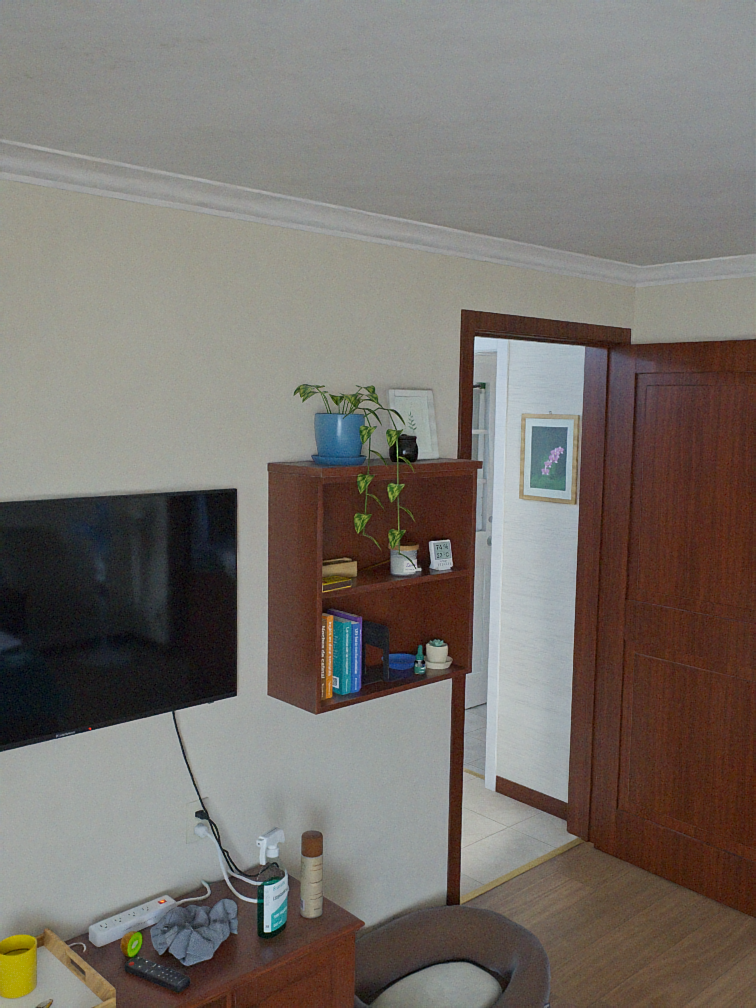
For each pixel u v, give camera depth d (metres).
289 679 2.576
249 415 2.537
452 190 2.395
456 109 1.735
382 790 3.006
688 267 3.511
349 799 2.911
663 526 3.531
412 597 3.011
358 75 1.563
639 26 1.343
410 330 2.914
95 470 2.251
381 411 2.861
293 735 2.737
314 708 2.501
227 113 1.781
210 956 2.190
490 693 4.393
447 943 3.015
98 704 2.243
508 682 4.326
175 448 2.393
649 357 3.530
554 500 4.055
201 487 2.455
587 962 3.070
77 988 2.048
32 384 2.131
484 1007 2.751
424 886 3.182
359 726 2.913
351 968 2.395
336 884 2.905
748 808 3.339
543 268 3.315
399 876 3.094
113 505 2.225
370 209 2.647
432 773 3.160
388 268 2.830
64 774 2.265
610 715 3.752
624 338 3.678
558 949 3.141
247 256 2.489
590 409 3.793
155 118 1.820
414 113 1.763
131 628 2.285
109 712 2.265
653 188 2.337
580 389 3.942
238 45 1.439
